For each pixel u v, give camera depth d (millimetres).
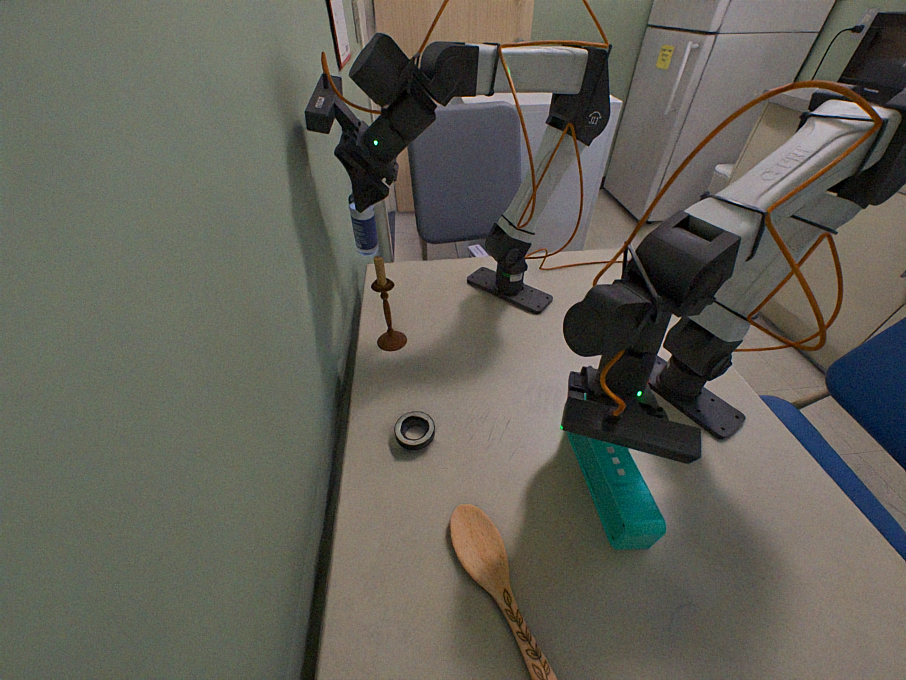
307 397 502
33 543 152
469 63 500
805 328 1707
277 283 429
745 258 363
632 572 437
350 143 541
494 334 743
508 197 1409
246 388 338
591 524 477
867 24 1796
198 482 260
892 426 773
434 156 1311
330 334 648
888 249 1331
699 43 1975
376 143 555
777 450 552
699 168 2413
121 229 210
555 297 832
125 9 226
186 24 288
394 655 384
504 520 481
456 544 449
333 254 717
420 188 1337
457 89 509
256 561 331
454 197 1377
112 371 196
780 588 425
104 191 200
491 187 1388
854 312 1452
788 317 1783
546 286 863
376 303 820
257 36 427
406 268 923
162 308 238
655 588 425
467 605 415
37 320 160
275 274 425
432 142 1295
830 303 1535
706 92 2108
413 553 454
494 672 374
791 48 2004
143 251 225
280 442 403
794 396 1543
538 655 372
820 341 345
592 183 1642
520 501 499
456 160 1334
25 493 151
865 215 1391
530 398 625
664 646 388
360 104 1295
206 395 277
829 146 340
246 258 357
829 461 838
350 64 1133
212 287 296
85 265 185
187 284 265
